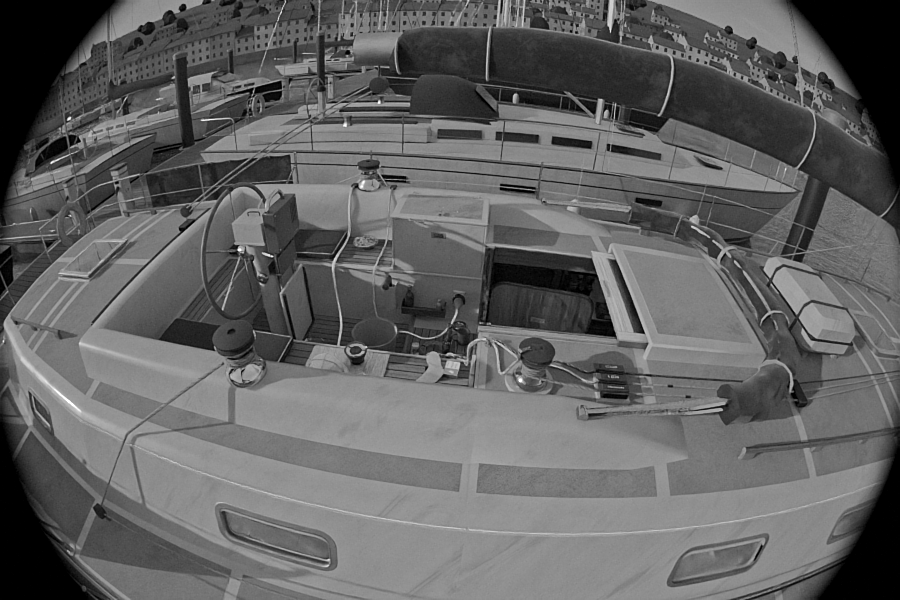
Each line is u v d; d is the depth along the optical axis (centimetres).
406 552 132.9
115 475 141.2
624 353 183.5
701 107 156.4
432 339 271.3
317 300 291.1
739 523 124.8
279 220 203.0
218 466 135.4
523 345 160.6
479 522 130.3
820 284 198.6
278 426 147.1
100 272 225.7
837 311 174.3
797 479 129.6
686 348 174.9
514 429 137.9
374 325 261.1
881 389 161.1
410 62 173.2
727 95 146.5
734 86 143.2
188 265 230.8
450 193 286.1
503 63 165.8
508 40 157.0
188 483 136.3
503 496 135.6
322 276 277.3
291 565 138.1
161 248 250.5
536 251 248.3
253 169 391.0
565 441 138.3
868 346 194.6
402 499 133.9
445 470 143.0
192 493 136.9
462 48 163.2
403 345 277.0
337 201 287.9
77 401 142.6
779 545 125.8
